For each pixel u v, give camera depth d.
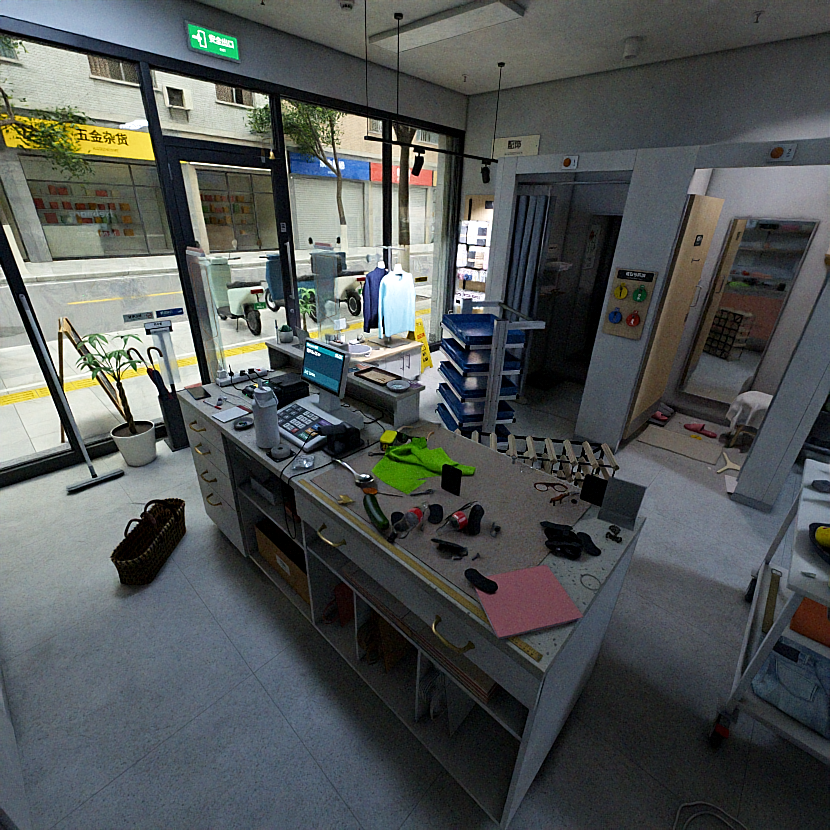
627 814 1.386
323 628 1.845
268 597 2.109
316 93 3.529
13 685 1.693
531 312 3.820
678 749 1.560
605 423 3.438
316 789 1.421
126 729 1.564
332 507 1.374
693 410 4.178
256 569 2.269
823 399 2.478
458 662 1.204
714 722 1.563
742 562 2.425
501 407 3.110
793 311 3.453
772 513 2.841
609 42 3.194
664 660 1.873
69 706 1.629
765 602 1.890
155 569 2.206
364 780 1.447
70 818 1.335
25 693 1.667
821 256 3.247
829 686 1.536
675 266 2.846
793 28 2.861
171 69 2.810
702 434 3.853
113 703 1.644
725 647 1.939
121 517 2.607
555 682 1.064
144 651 1.837
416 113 4.342
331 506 1.378
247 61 3.088
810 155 2.221
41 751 1.494
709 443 3.684
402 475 1.543
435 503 1.405
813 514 1.545
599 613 1.272
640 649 1.917
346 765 1.484
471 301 3.135
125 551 2.198
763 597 1.915
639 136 3.806
